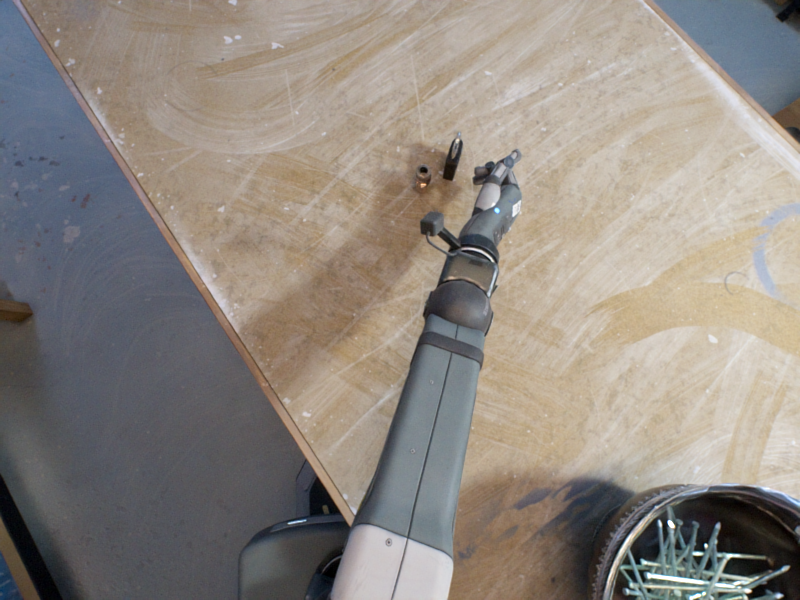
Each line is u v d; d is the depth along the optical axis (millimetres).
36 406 1395
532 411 509
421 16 626
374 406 511
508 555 476
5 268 1493
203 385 1406
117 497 1336
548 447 500
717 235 553
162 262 1495
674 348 523
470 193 567
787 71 1642
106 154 1583
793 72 1641
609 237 554
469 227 431
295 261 549
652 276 542
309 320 533
